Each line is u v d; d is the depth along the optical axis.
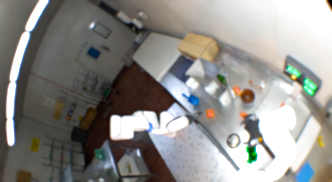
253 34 0.509
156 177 2.066
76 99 4.284
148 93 3.042
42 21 1.821
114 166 1.568
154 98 2.831
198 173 0.857
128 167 2.259
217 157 0.805
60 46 2.982
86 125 4.705
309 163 0.235
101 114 4.637
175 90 1.281
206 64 0.720
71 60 3.426
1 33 0.596
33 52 2.407
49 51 2.880
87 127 4.790
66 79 3.697
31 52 2.247
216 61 1.007
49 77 3.339
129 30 3.516
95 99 4.669
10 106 1.844
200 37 1.038
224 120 0.835
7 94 1.604
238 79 0.835
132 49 3.958
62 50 3.091
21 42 1.282
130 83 3.833
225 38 0.821
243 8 0.398
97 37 3.245
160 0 0.933
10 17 0.600
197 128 1.011
